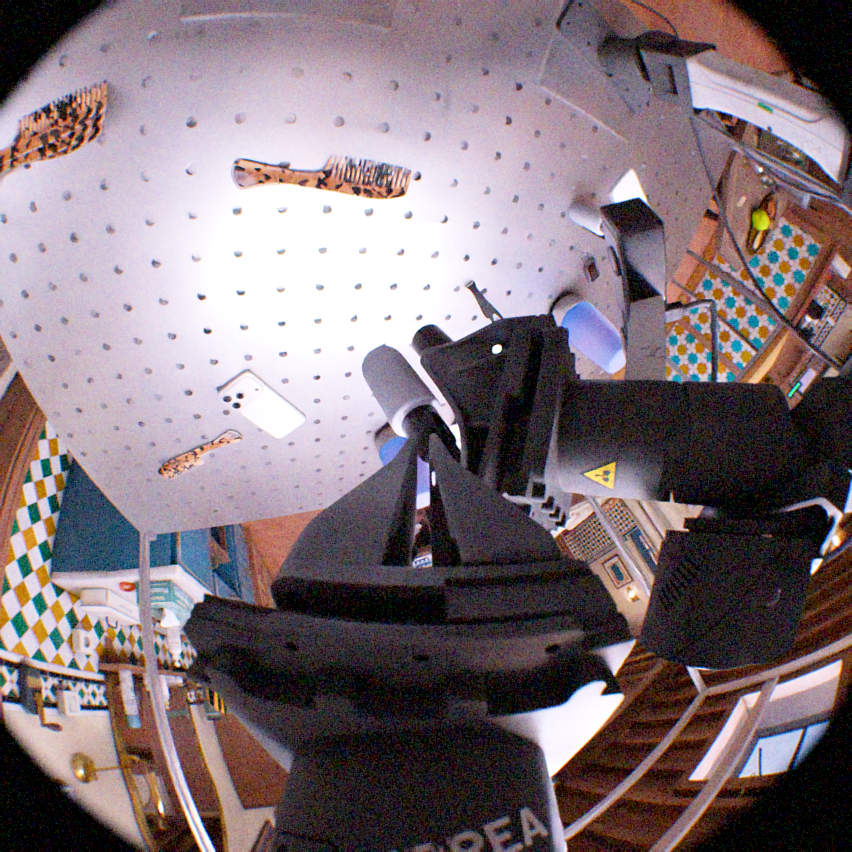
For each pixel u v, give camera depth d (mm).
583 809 1047
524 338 152
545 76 242
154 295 296
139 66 115
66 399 309
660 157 372
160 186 218
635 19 165
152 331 324
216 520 663
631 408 117
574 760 1612
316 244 344
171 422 431
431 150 303
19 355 226
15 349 218
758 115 102
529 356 153
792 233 1044
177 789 228
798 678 701
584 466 128
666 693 2083
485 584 52
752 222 606
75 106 97
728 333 1724
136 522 556
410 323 485
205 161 224
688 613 80
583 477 130
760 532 76
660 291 143
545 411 130
